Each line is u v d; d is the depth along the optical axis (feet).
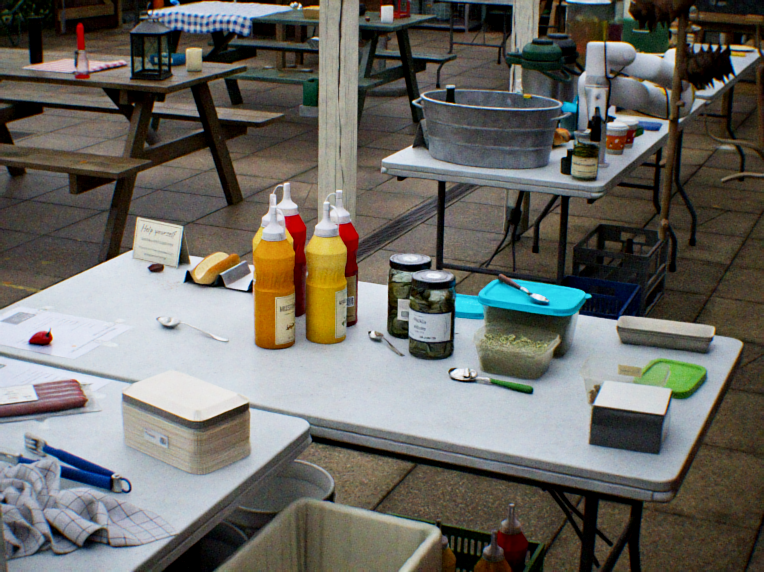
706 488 12.230
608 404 7.275
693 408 7.861
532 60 15.669
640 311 16.642
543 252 19.625
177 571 9.761
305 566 7.853
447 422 7.622
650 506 11.878
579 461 7.144
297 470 10.667
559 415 7.740
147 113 19.211
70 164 18.189
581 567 7.820
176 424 6.895
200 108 20.699
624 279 17.264
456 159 14.071
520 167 13.922
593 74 13.189
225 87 33.297
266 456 7.143
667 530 11.442
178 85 18.833
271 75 25.897
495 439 7.406
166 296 9.710
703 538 11.302
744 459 12.841
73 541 6.162
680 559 10.952
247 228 20.610
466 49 40.841
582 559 7.800
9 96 23.432
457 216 21.516
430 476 12.420
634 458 7.186
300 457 12.769
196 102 20.636
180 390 7.106
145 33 18.859
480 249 19.715
